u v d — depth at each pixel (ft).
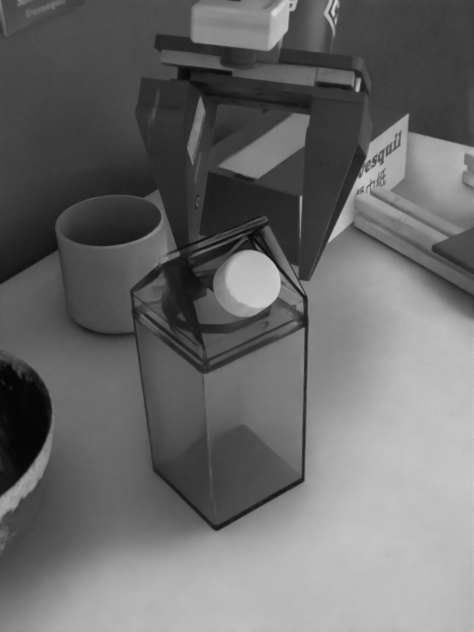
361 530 1.934
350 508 1.983
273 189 2.644
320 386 2.300
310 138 1.581
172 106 1.628
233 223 2.788
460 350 2.389
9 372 2.024
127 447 2.156
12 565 1.898
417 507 1.978
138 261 2.376
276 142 2.875
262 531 1.943
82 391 2.320
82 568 1.885
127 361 2.407
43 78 2.745
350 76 1.577
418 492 2.011
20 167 2.781
